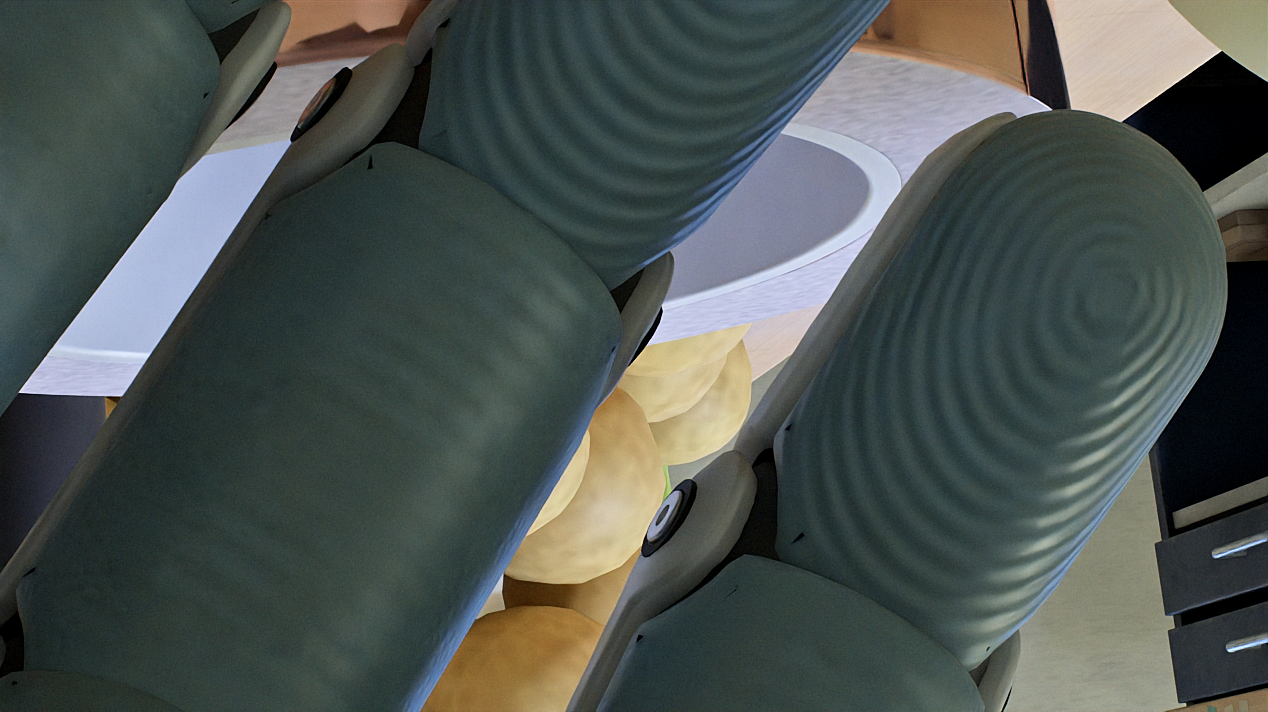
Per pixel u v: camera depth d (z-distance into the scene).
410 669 0.105
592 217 0.108
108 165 0.095
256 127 0.144
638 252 0.110
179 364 0.106
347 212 0.107
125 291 0.196
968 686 0.110
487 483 0.106
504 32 0.108
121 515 0.102
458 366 0.105
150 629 0.099
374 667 0.103
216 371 0.104
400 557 0.103
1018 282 0.107
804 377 0.113
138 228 0.099
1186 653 2.799
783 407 0.113
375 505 0.103
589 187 0.108
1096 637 3.287
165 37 0.096
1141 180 0.109
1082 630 3.284
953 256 0.108
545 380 0.107
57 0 0.094
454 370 0.105
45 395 0.222
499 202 0.107
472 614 0.108
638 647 0.109
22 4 0.093
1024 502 0.108
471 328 0.105
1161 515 2.879
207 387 0.104
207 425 0.103
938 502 0.108
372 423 0.103
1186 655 2.799
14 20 0.093
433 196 0.106
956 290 0.108
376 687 0.103
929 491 0.108
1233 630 2.698
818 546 0.109
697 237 0.198
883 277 0.111
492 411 0.106
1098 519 0.112
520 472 0.107
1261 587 2.642
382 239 0.106
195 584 0.100
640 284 0.114
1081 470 0.109
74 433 0.223
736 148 0.110
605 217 0.109
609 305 0.110
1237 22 0.159
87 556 0.101
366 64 0.112
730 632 0.107
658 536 0.113
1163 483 2.878
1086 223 0.107
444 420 0.104
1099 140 0.109
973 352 0.107
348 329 0.104
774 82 0.109
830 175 0.185
